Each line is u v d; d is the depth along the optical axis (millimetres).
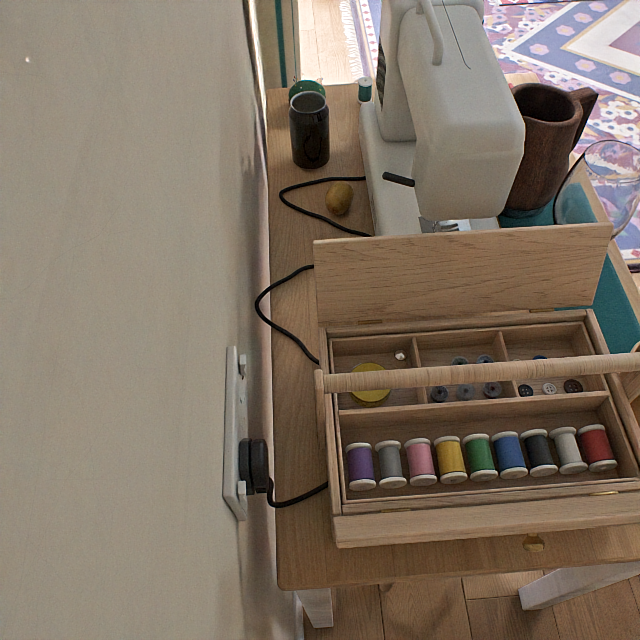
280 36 1057
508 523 426
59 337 187
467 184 626
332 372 615
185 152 415
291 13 1025
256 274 902
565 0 2607
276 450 692
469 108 591
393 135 868
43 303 178
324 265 594
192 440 371
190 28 469
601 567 861
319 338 629
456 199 645
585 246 598
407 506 526
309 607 877
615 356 527
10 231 161
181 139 404
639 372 558
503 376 522
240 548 537
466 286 619
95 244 225
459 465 568
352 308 627
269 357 1039
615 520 423
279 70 1115
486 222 787
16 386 158
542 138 756
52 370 181
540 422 616
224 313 545
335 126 1026
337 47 2462
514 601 1249
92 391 212
